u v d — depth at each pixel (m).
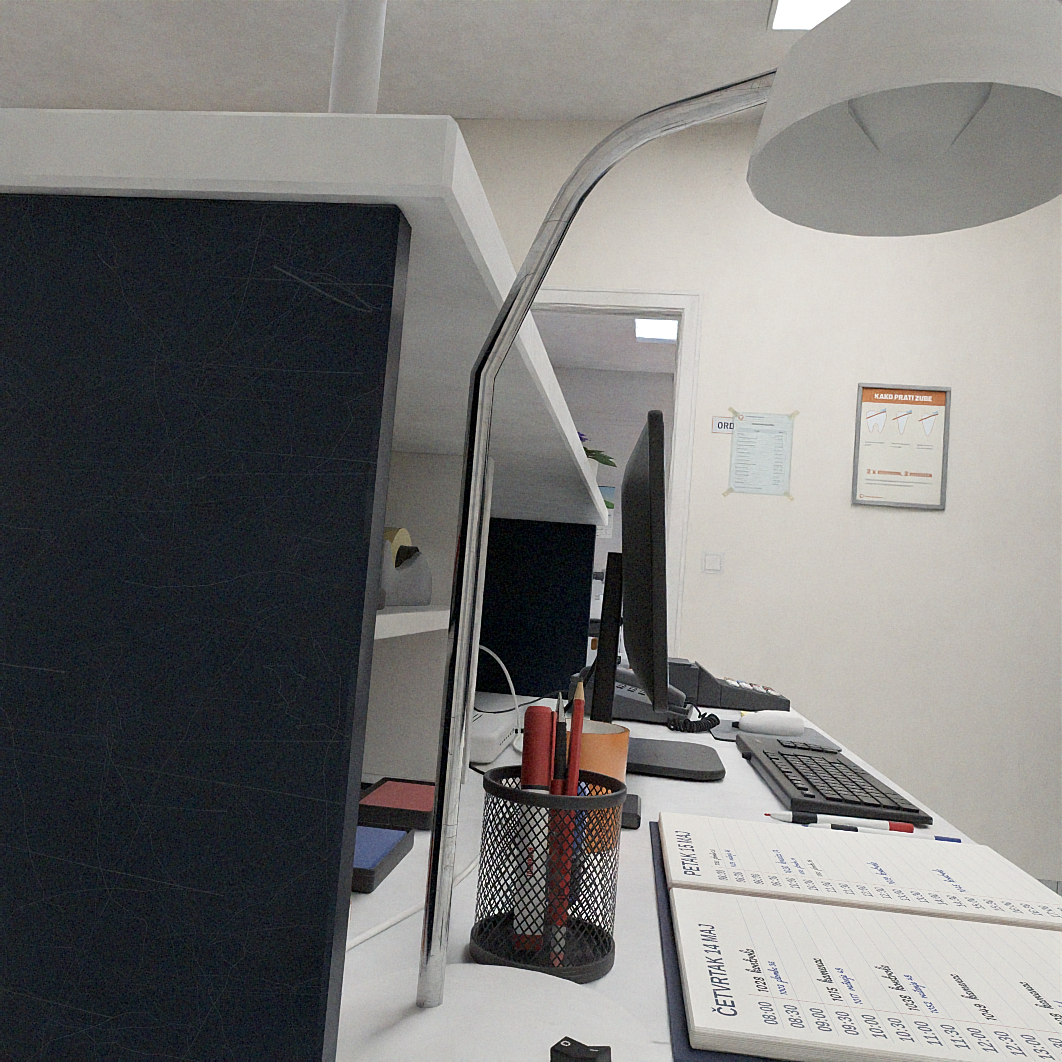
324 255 0.326
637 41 3.014
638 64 3.143
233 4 2.990
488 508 0.948
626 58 3.114
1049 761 3.174
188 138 0.327
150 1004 0.313
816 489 3.337
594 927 0.480
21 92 3.679
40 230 0.340
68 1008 0.316
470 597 0.398
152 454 0.328
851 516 3.315
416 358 0.550
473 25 2.999
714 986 0.454
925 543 3.278
